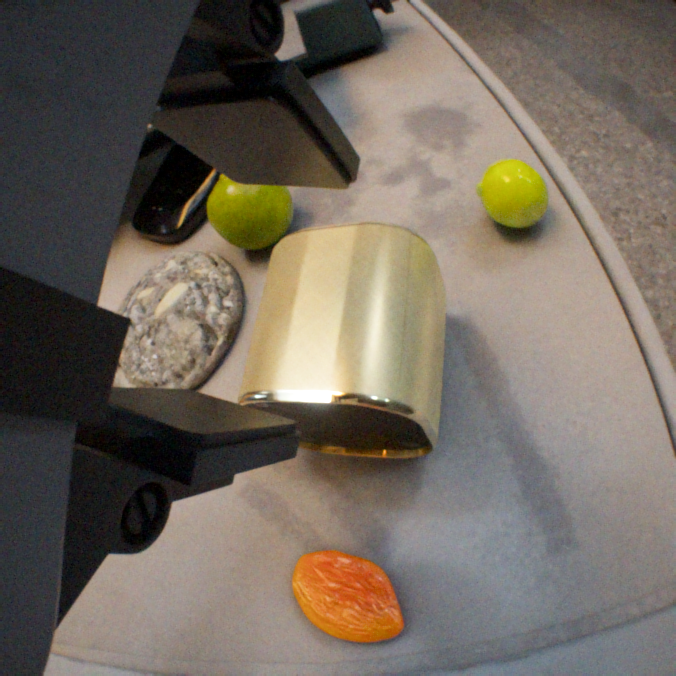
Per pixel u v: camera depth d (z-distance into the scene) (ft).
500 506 0.480
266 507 0.603
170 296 0.763
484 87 0.746
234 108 0.221
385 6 0.856
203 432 0.222
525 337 0.543
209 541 0.617
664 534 0.374
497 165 0.541
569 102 3.744
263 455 0.271
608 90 3.582
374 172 0.763
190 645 0.562
